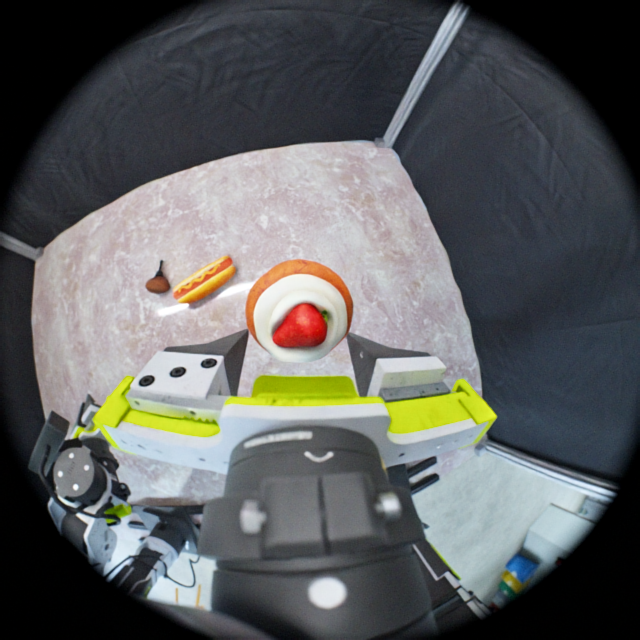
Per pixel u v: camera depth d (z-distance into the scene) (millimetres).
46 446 86
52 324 339
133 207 434
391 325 501
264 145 503
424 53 244
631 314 116
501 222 354
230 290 454
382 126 518
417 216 562
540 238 270
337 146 559
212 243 460
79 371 349
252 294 135
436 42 199
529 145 207
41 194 205
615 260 133
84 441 155
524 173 248
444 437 76
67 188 265
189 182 470
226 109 343
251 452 52
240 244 471
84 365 356
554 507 1304
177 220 452
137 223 432
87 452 120
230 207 479
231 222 474
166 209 451
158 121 284
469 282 503
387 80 344
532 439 339
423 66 278
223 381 95
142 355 398
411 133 488
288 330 121
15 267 232
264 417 56
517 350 387
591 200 144
